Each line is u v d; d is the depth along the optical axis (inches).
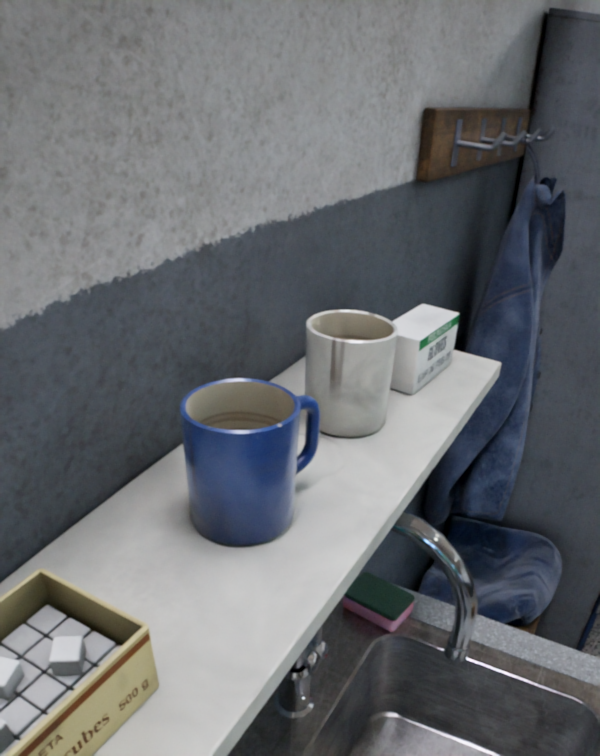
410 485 21.57
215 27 16.37
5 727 11.64
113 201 15.82
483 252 53.28
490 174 47.54
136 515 19.35
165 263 18.63
